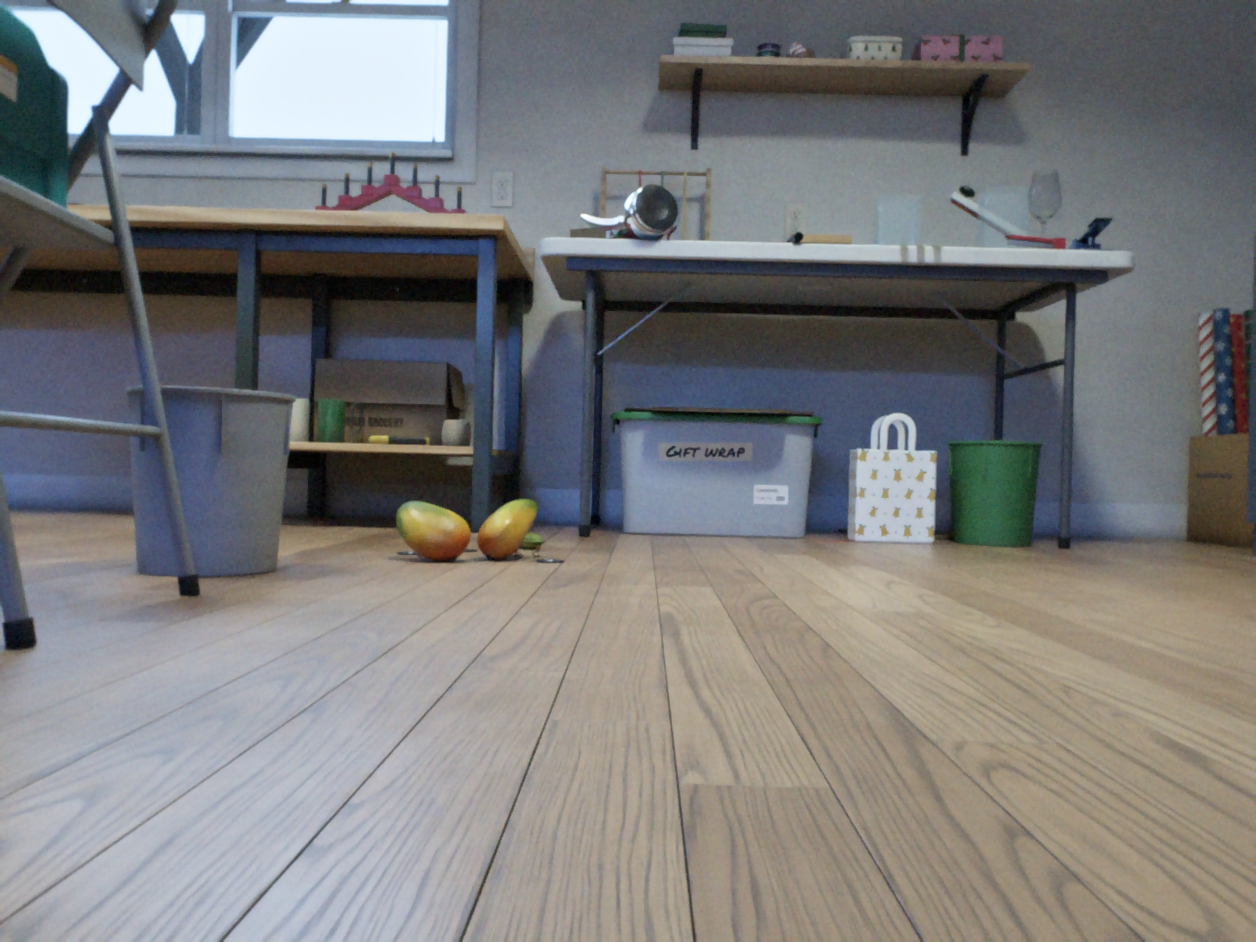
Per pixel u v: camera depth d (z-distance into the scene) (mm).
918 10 3198
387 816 479
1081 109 3193
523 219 3214
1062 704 760
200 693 721
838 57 3201
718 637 1028
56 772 532
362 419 2624
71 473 3232
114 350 3229
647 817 487
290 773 541
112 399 3230
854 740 640
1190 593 1572
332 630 1012
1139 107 3191
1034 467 2600
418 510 1765
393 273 3113
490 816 482
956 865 437
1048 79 3194
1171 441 3193
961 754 614
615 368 3212
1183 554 2462
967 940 366
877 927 374
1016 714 723
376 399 2803
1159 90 3190
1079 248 2608
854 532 2606
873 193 3201
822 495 3204
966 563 2026
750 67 3010
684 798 517
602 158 3210
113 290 3197
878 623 1158
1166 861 448
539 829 467
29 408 3233
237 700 703
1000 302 2965
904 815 500
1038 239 2502
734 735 644
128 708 672
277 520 1534
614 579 1553
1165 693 810
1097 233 2578
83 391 3231
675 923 373
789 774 563
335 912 375
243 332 2570
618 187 3210
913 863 438
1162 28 3190
